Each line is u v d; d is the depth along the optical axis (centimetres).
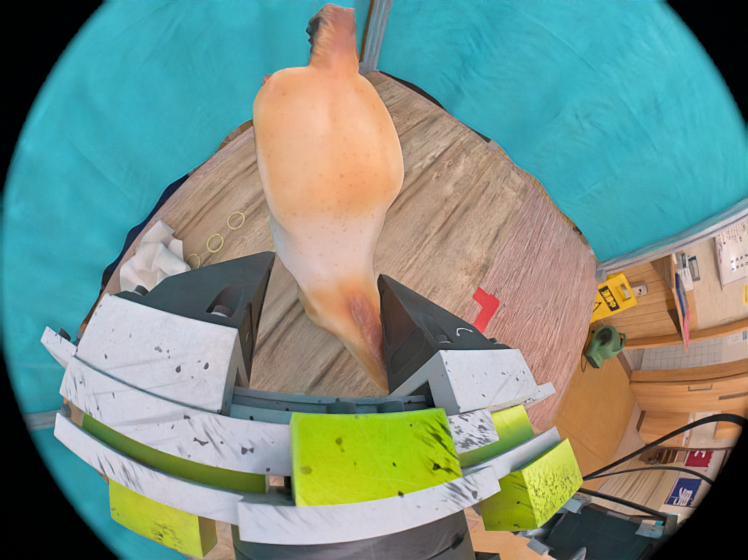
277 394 5.2
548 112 33.4
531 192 47.8
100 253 20.6
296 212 6.3
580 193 41.4
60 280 11.4
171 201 30.3
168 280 5.1
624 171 28.7
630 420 130.4
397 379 8.5
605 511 6.8
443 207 40.4
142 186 24.2
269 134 5.2
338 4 25.1
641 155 23.0
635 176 27.4
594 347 123.6
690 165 13.5
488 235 41.1
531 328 38.6
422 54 40.4
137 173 21.9
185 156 28.8
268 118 5.0
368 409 6.0
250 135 36.5
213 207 31.8
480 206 42.4
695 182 14.1
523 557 73.1
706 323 43.7
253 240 32.2
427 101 48.4
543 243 44.5
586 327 42.4
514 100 36.9
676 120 11.1
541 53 24.0
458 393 5.6
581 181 39.2
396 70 47.3
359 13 31.2
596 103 24.0
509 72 31.5
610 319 124.7
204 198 31.8
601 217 42.0
